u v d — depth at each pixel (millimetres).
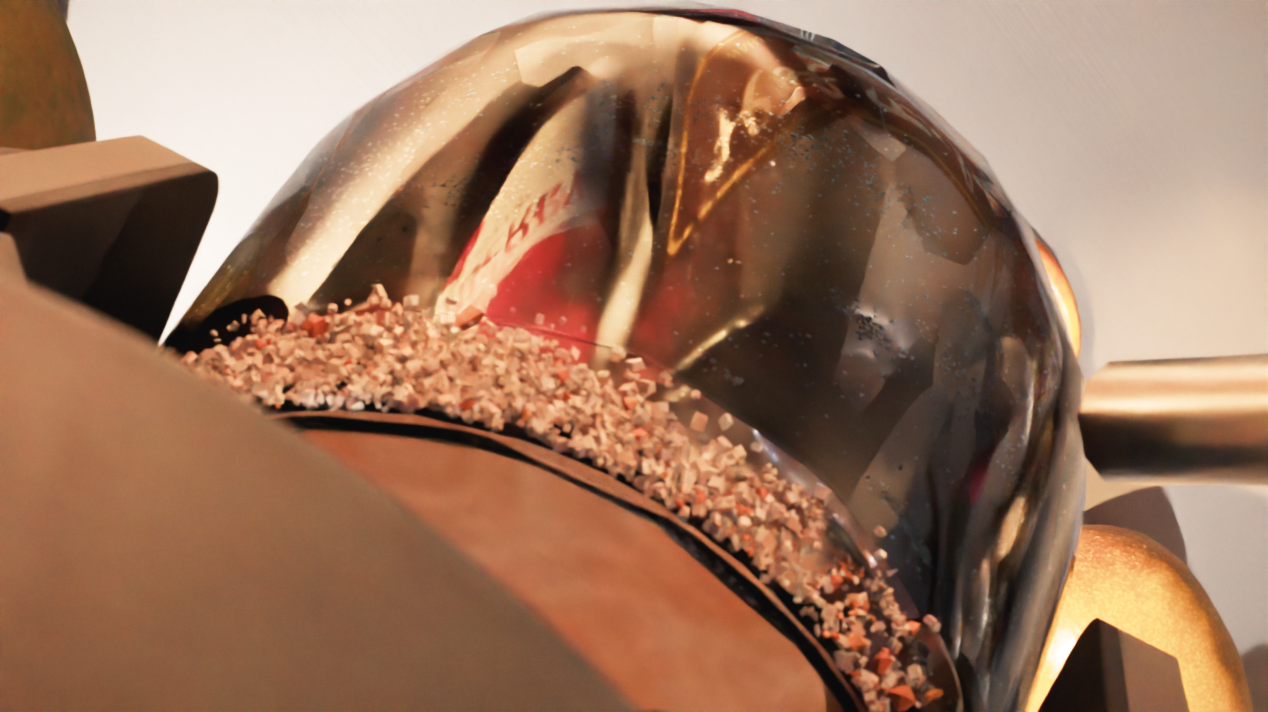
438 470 153
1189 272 453
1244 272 457
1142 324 455
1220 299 458
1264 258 457
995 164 432
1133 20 430
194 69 382
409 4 388
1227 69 439
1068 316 442
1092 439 152
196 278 395
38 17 311
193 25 379
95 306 153
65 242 141
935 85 423
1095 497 466
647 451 134
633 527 151
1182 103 439
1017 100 429
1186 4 432
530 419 133
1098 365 455
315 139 392
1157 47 433
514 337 141
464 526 154
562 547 153
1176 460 146
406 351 138
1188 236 450
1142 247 448
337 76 389
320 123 391
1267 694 498
